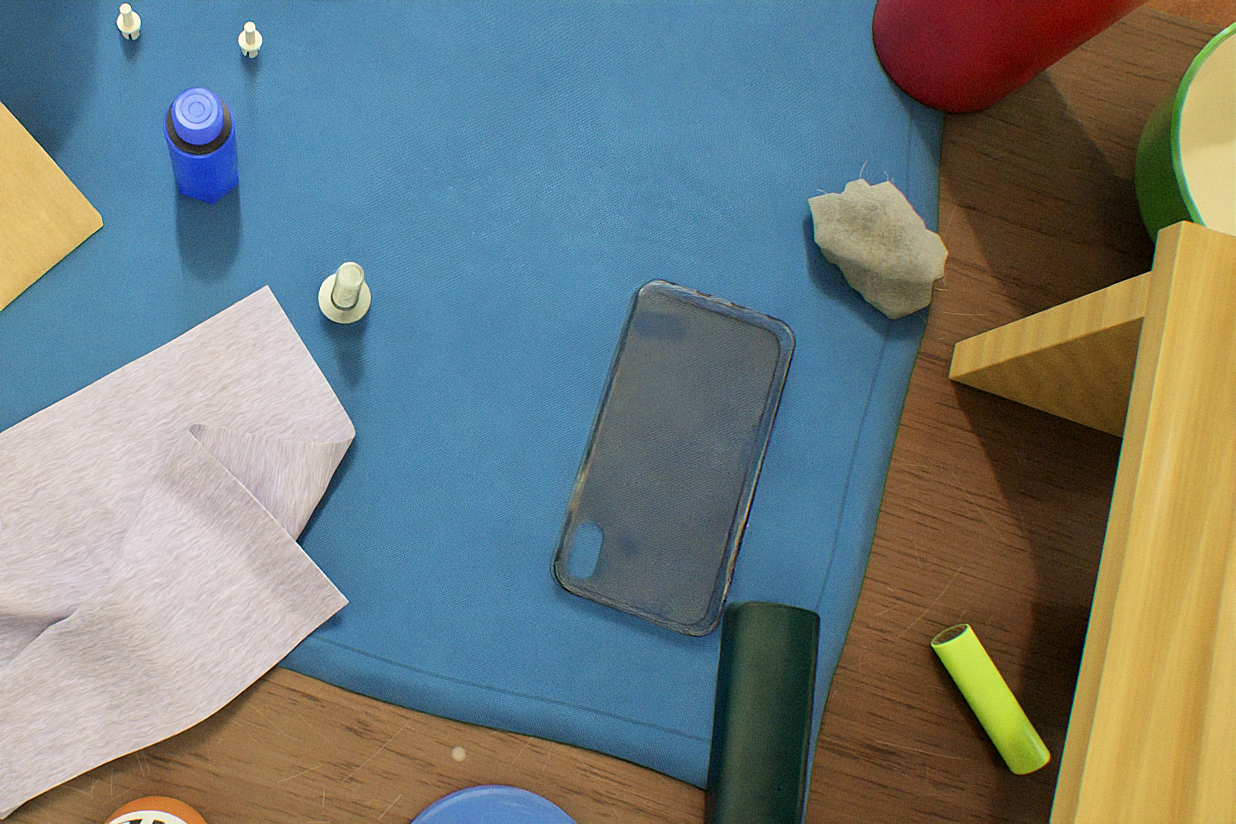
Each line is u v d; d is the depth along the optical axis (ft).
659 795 1.621
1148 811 1.179
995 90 1.719
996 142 1.812
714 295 1.754
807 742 1.580
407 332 1.736
